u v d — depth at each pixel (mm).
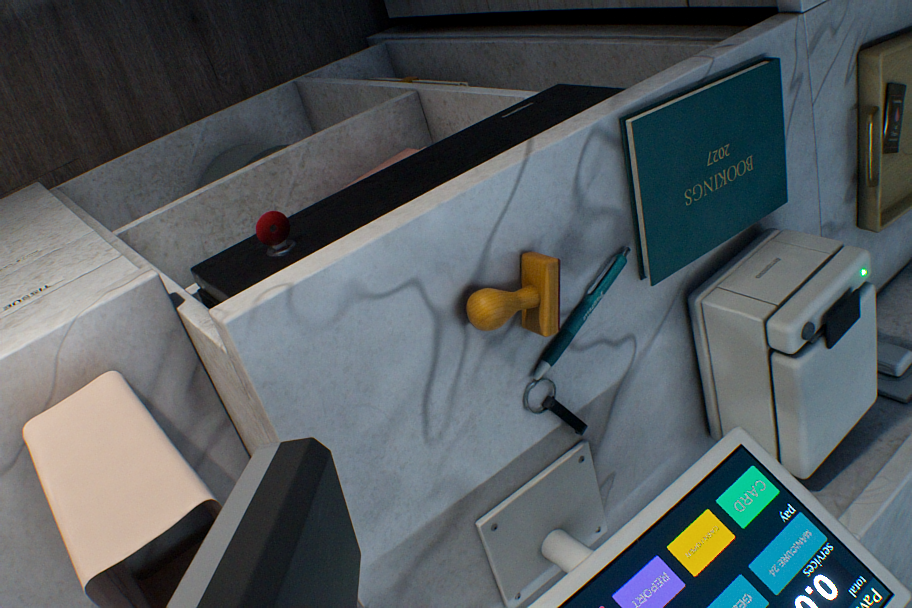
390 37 1405
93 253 737
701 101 668
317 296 522
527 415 666
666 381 769
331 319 533
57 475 487
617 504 776
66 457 504
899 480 716
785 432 726
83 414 547
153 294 598
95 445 507
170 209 877
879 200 887
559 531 716
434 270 572
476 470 648
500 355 631
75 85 1199
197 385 639
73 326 568
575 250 649
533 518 695
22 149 1176
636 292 708
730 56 705
